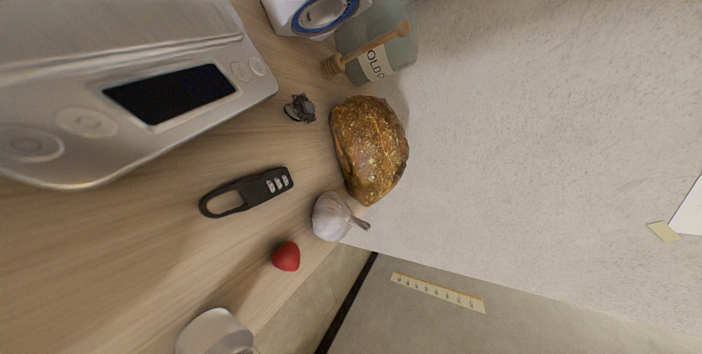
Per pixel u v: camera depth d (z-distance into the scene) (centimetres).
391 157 19.3
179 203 8.8
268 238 13.3
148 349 7.9
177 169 8.7
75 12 5.3
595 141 24.4
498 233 36.4
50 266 5.9
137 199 7.6
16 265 5.5
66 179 5.5
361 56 20.4
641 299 28.6
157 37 6.8
